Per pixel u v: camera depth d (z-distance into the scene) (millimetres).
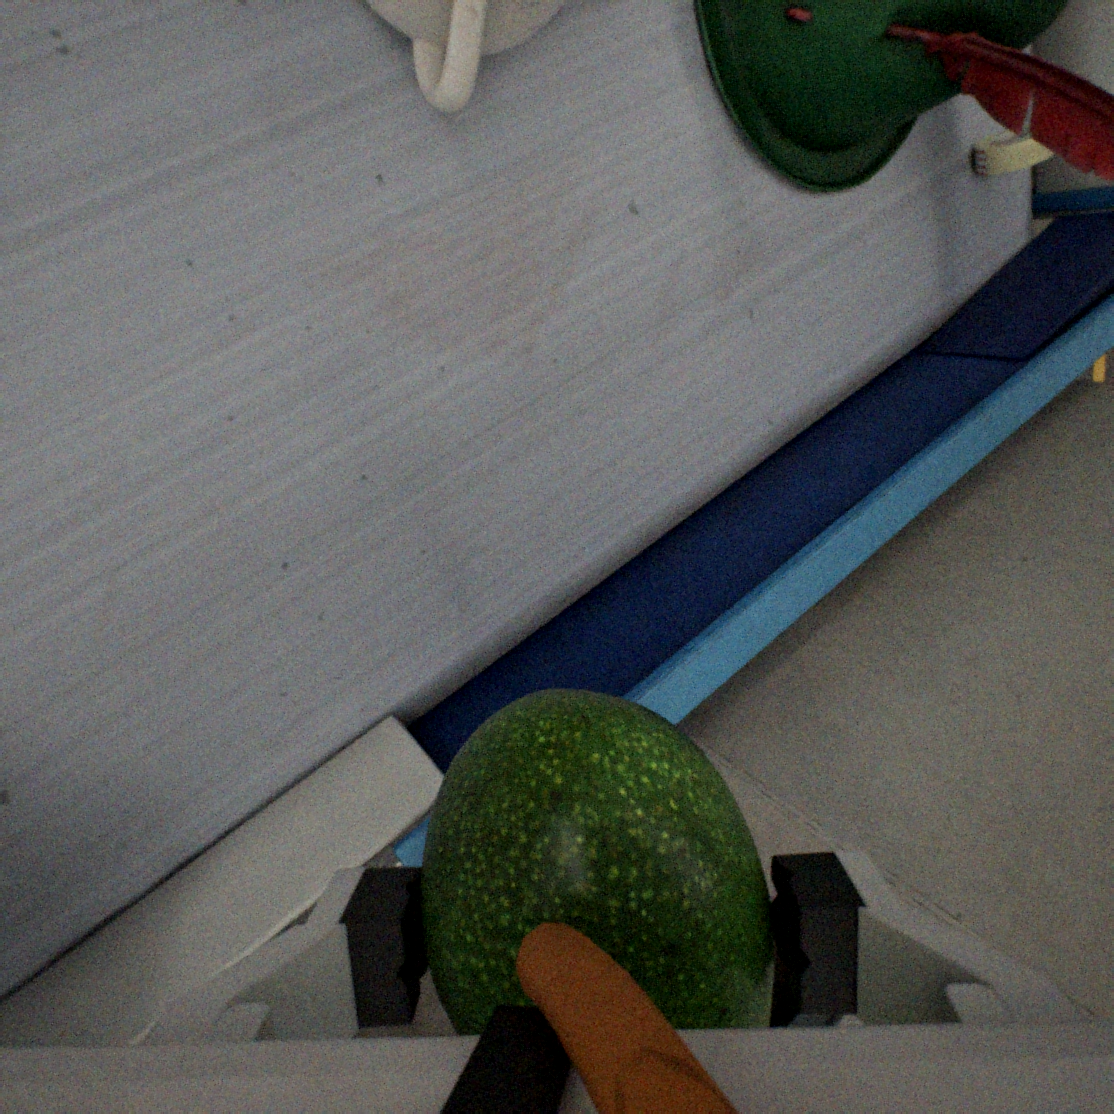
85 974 381
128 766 393
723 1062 72
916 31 417
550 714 114
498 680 491
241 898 385
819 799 449
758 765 483
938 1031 75
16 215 302
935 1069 70
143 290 333
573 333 459
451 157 388
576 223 438
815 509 518
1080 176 682
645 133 444
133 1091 72
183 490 367
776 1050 73
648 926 97
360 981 113
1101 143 424
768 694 527
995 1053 71
